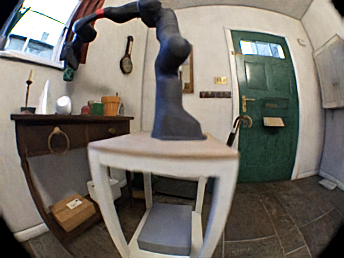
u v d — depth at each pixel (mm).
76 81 685
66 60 423
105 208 277
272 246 287
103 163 272
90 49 746
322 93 717
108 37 904
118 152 263
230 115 1284
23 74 258
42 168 408
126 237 515
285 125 964
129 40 1183
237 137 1247
